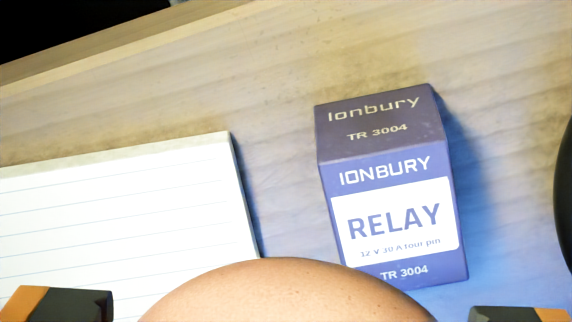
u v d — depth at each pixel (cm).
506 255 36.9
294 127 34.2
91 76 33.3
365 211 31.1
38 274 36.3
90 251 35.8
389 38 32.5
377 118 31.9
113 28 34.9
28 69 34.3
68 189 34.5
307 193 35.6
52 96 33.7
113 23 87.5
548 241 36.6
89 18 87.3
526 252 36.9
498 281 37.5
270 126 34.2
